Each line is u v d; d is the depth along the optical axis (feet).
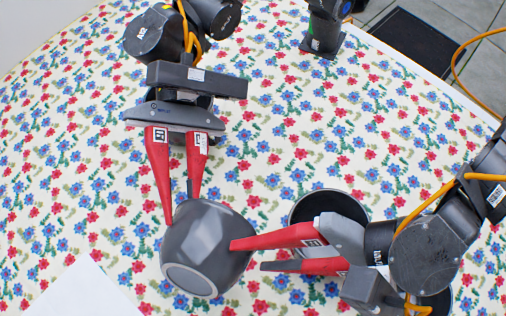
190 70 1.470
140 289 1.871
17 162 2.236
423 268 0.919
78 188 2.150
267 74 2.561
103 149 2.280
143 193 2.137
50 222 2.041
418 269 0.926
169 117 1.609
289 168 2.214
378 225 1.215
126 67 2.610
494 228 2.005
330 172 2.200
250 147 2.283
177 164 2.228
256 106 2.430
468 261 1.915
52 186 2.154
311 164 2.226
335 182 2.169
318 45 2.597
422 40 7.045
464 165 0.990
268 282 1.896
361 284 1.002
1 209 2.070
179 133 2.072
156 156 1.551
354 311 1.814
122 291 1.863
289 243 1.268
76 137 2.325
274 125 2.359
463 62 6.804
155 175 1.561
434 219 0.909
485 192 0.988
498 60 6.909
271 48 2.683
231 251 1.484
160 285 1.884
